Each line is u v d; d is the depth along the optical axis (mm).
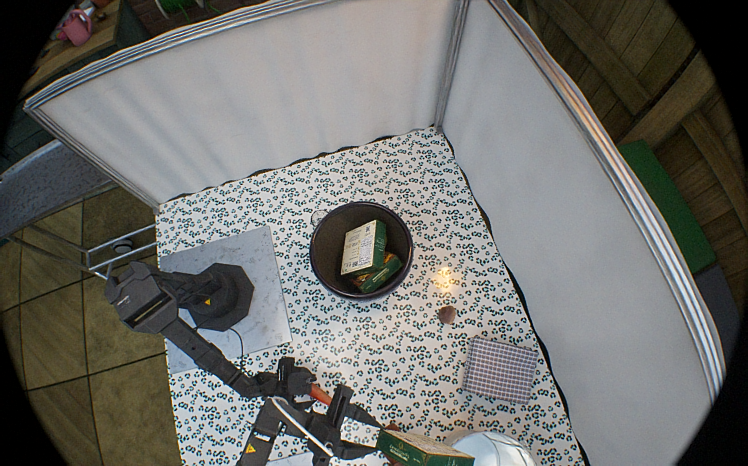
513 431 823
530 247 817
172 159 949
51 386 1666
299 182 1118
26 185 1087
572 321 717
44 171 1102
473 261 993
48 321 1811
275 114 927
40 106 627
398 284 762
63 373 1694
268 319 950
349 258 876
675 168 1048
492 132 837
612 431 643
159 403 1632
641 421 552
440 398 863
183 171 1011
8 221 1035
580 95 512
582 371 724
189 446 840
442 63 922
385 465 811
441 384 876
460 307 946
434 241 1021
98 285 1883
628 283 523
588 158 534
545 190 686
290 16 674
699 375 399
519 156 757
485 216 1928
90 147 796
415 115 1108
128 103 731
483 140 902
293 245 1038
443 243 1017
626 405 594
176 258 1031
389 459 708
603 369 644
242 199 1105
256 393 703
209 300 894
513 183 826
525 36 566
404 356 906
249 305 962
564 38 1267
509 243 916
